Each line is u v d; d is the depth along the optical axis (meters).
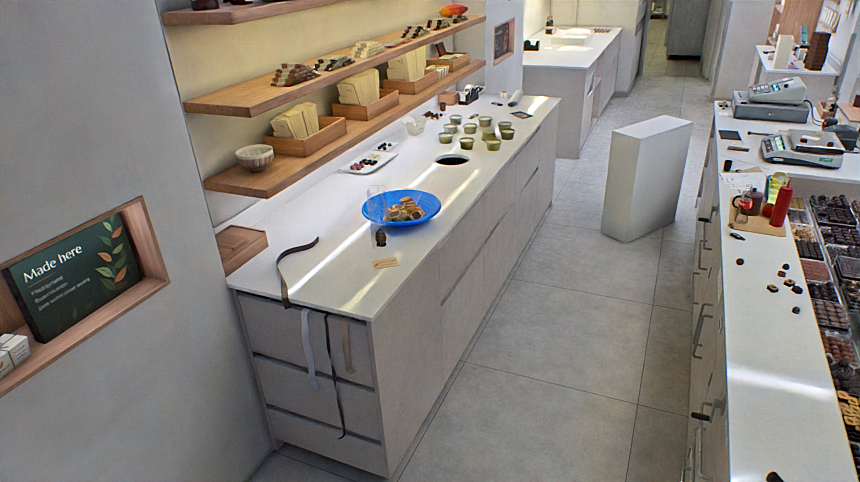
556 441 2.505
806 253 2.370
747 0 6.590
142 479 1.841
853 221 2.540
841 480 1.260
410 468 2.412
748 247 2.213
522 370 2.928
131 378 1.736
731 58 6.947
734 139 3.344
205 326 2.003
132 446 1.781
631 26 7.242
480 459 2.437
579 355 3.011
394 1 3.353
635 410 2.644
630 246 4.027
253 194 2.105
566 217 4.485
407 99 3.167
